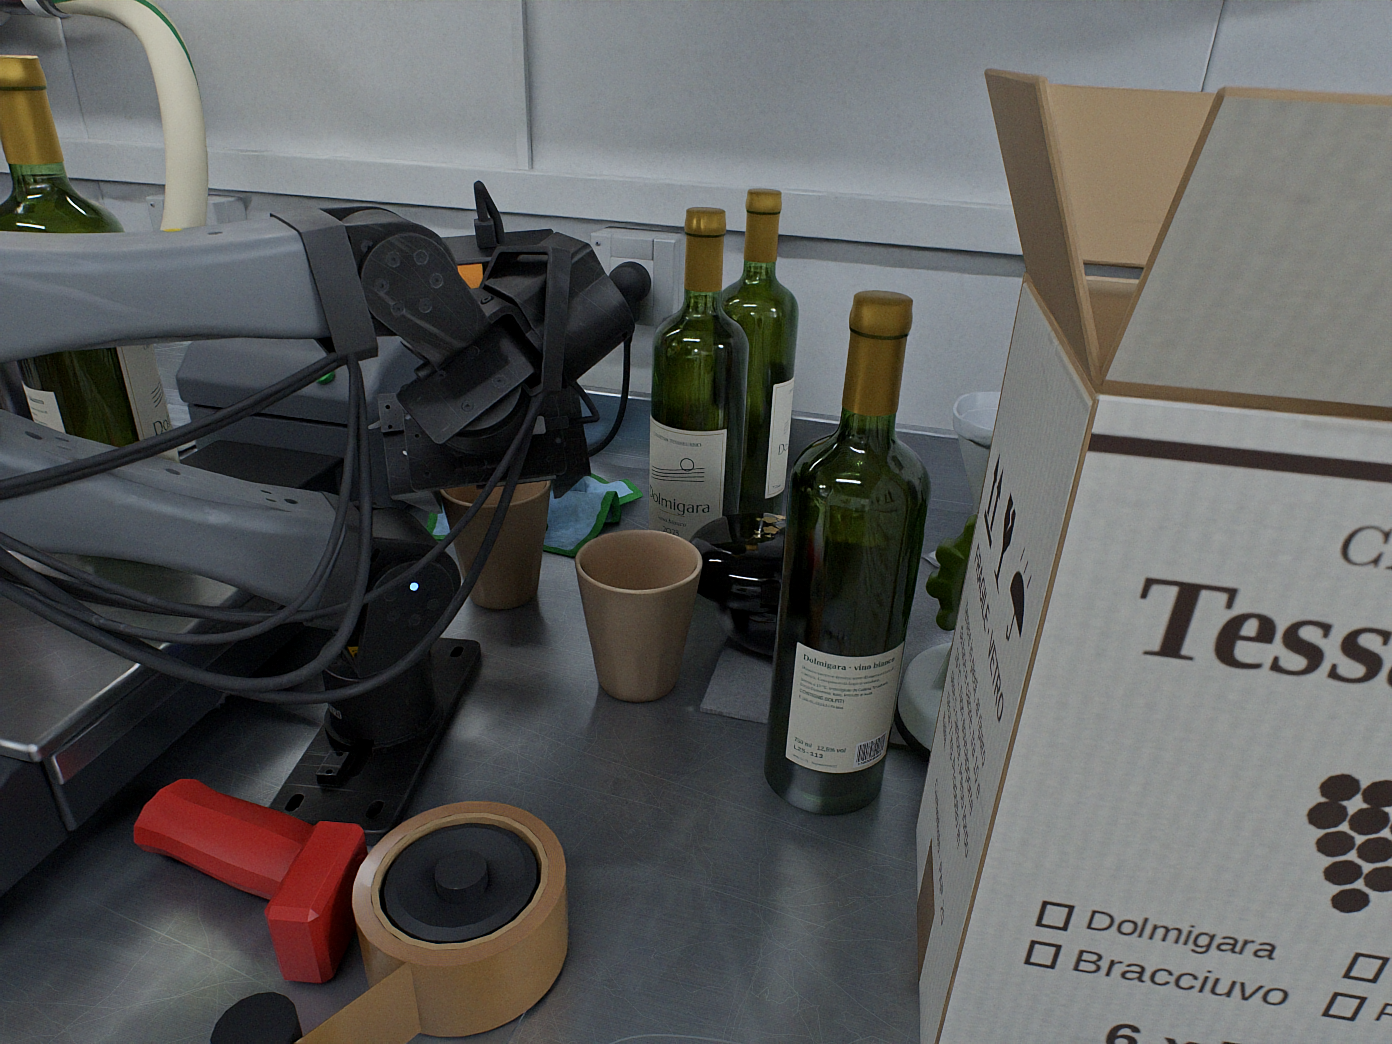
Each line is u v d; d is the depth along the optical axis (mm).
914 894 504
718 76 842
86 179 1044
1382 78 727
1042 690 298
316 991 436
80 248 393
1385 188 194
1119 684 292
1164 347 239
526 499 689
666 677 635
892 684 521
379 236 452
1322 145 189
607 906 489
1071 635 288
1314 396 242
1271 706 286
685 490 727
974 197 836
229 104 964
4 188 1075
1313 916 319
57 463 411
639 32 841
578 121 889
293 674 419
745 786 573
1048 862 329
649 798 560
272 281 430
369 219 467
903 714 615
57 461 412
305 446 830
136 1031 417
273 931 421
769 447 834
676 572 649
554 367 527
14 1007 424
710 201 871
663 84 856
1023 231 362
